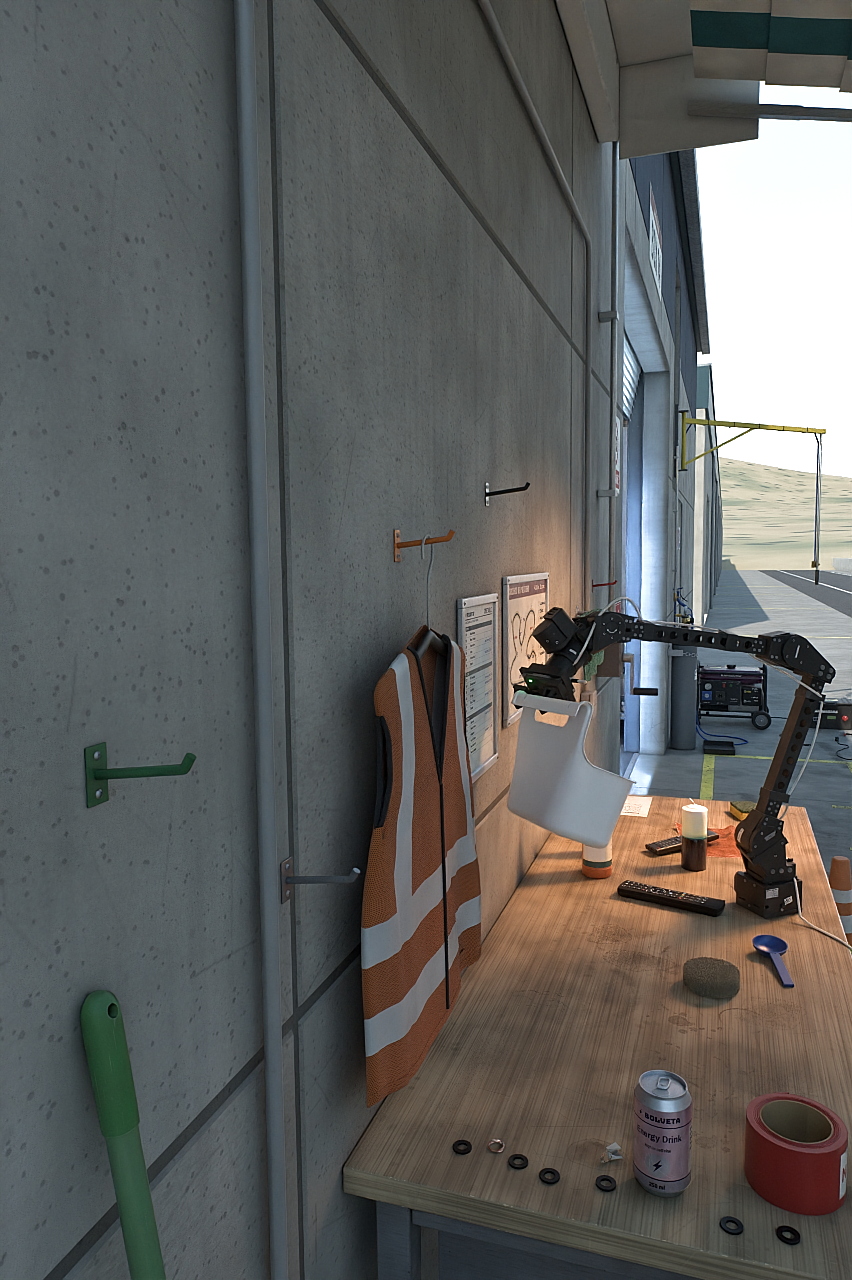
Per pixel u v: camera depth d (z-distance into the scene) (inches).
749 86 107.45
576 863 82.77
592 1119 45.19
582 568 109.19
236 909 32.36
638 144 112.11
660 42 106.71
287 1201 36.73
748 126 107.89
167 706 28.09
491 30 62.35
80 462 24.09
